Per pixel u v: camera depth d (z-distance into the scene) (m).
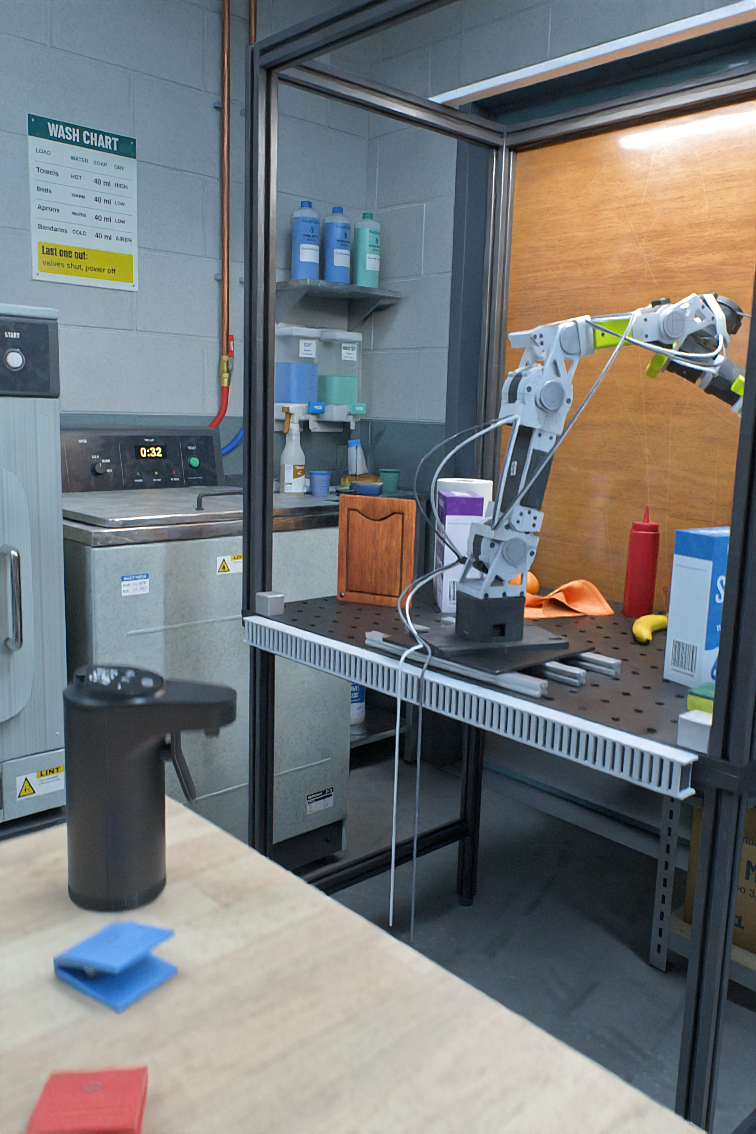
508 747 2.982
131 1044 0.452
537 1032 0.470
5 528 1.641
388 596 1.760
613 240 1.804
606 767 1.102
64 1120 0.372
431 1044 0.458
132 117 2.500
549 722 1.159
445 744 3.066
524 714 1.188
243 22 2.683
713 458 1.694
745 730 1.001
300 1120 0.407
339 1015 0.478
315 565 2.189
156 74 2.525
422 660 1.378
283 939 0.544
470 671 1.311
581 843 2.563
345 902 2.221
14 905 0.572
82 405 2.521
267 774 1.745
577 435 1.907
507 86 1.688
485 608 1.347
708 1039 1.080
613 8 2.360
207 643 2.014
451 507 1.689
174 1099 0.417
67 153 2.390
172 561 1.925
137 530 1.856
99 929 0.549
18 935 0.540
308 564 2.174
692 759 1.035
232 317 2.799
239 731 2.108
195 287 2.700
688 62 2.319
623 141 1.768
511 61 2.604
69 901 0.578
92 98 2.418
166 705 0.549
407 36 2.880
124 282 2.545
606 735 1.101
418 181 2.904
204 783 2.063
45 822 1.825
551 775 2.864
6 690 1.685
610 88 2.498
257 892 0.596
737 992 1.920
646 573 1.701
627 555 1.727
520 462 1.363
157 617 1.921
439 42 2.792
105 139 2.451
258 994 0.493
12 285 2.349
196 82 2.608
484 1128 0.406
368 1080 0.433
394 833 1.348
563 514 1.951
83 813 0.557
